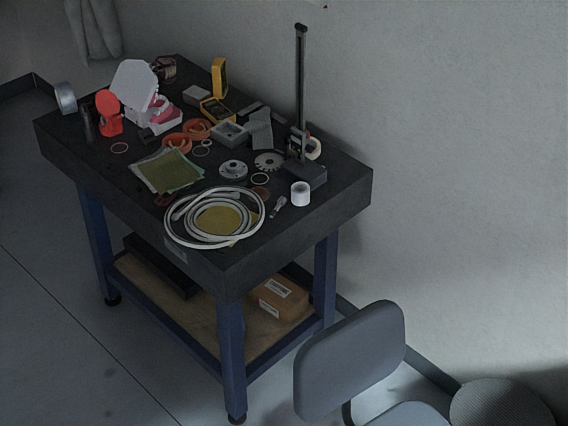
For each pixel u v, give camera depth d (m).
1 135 4.137
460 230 2.427
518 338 2.470
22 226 3.609
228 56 2.916
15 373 2.998
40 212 3.680
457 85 2.160
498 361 2.596
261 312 2.909
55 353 3.064
